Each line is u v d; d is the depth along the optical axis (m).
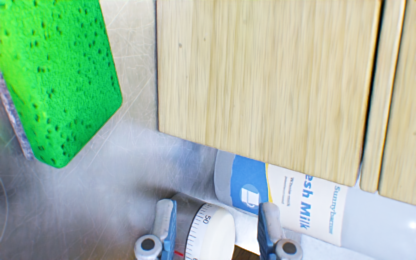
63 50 0.210
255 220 0.642
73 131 0.225
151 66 0.334
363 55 0.256
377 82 0.256
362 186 0.276
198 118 0.331
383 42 0.248
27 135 0.222
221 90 0.314
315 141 0.285
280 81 0.288
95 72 0.233
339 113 0.272
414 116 0.249
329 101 0.274
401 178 0.262
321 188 0.410
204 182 0.456
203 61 0.315
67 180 0.270
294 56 0.278
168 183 0.387
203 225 0.362
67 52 0.213
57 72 0.209
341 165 0.280
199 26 0.310
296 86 0.283
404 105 0.251
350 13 0.254
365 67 0.257
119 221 0.328
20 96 0.205
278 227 0.248
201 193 0.454
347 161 0.277
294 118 0.289
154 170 0.362
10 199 0.233
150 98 0.340
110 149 0.304
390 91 0.254
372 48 0.253
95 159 0.291
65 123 0.219
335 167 0.282
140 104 0.329
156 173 0.365
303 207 0.419
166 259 0.226
